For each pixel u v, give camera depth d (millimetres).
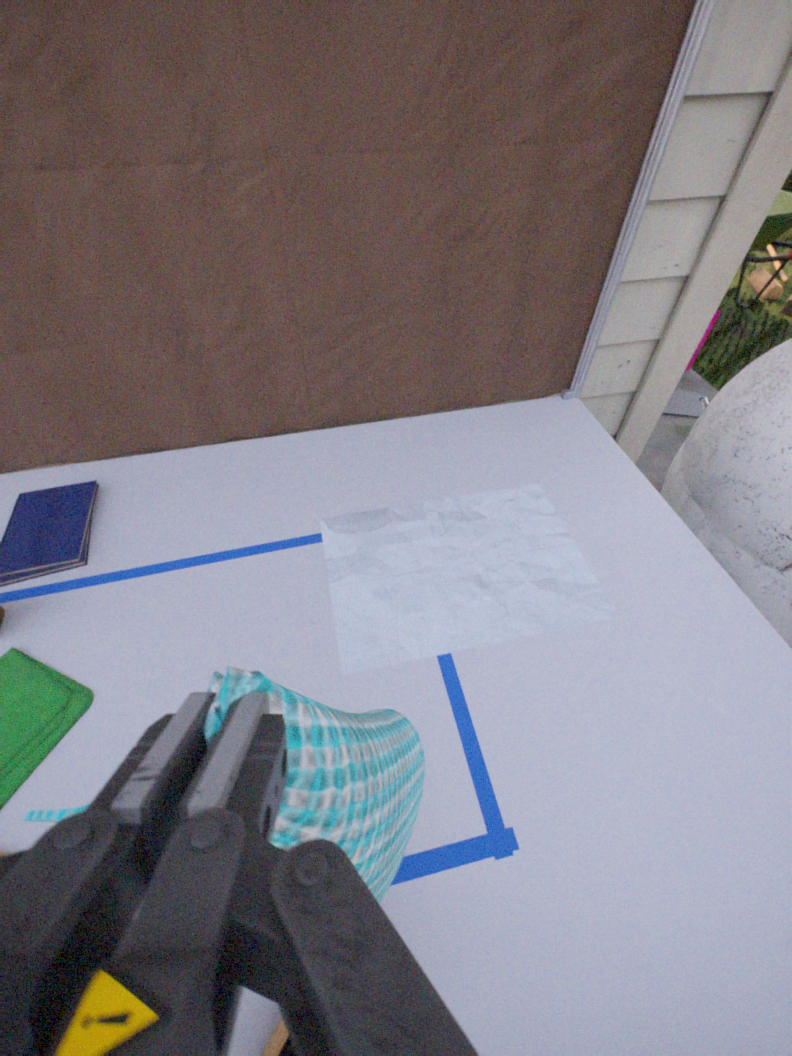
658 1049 398
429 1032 52
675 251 994
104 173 598
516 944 442
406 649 640
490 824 505
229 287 734
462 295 833
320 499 834
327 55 568
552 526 788
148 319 738
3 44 503
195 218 655
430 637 652
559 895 465
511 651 638
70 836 72
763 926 450
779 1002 416
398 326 843
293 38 549
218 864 70
